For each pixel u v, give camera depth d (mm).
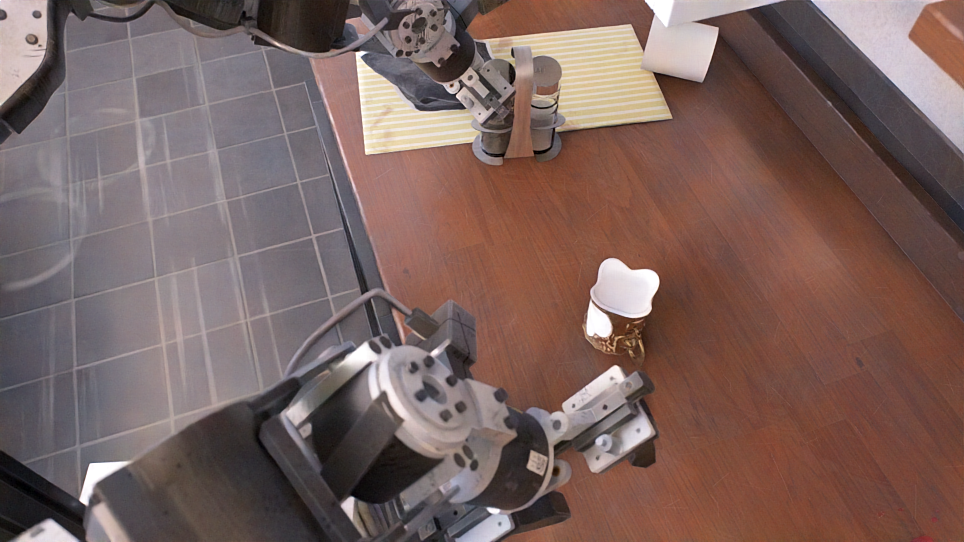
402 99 887
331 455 316
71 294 1810
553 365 690
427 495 323
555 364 691
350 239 1226
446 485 362
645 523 606
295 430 344
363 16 636
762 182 823
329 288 1821
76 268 1854
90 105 2199
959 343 704
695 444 646
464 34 661
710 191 815
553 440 388
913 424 657
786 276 749
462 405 327
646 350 700
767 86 908
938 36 405
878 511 612
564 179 825
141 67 2299
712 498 618
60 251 1884
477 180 824
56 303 1795
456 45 633
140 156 2079
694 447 644
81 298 1804
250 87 2246
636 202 806
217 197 1991
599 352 698
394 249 769
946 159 699
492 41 962
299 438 341
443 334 405
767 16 900
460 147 854
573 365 690
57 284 1826
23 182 2021
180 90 2237
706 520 608
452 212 798
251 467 271
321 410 333
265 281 1832
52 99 2214
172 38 2381
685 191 815
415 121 876
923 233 734
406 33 591
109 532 243
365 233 849
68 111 2185
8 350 1718
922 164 728
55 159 2071
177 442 260
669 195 812
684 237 778
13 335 1741
